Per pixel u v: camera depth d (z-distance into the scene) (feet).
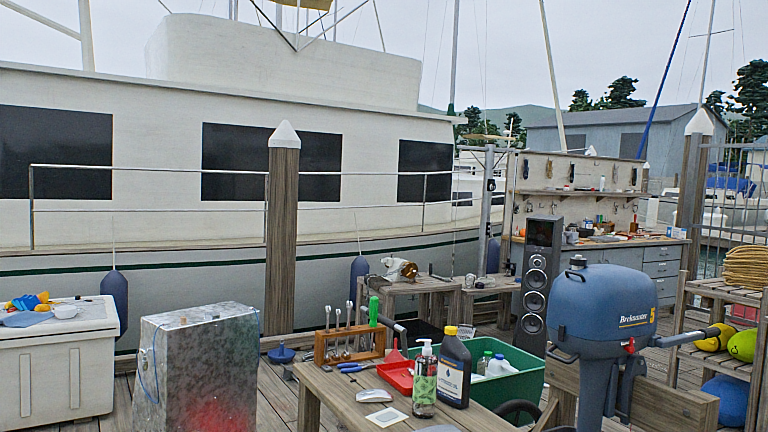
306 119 18.497
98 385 9.668
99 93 15.011
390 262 13.843
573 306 5.968
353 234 19.225
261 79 17.957
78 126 14.780
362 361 6.098
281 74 18.346
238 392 7.877
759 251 10.354
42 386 9.206
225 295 16.315
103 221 15.363
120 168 14.151
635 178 20.343
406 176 21.033
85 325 9.368
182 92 16.231
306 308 18.266
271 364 12.909
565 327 6.058
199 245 15.251
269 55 17.983
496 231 21.859
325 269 17.677
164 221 16.271
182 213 16.539
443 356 5.102
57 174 14.633
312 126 18.627
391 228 20.752
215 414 7.611
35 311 9.868
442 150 21.877
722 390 10.123
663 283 18.741
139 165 15.732
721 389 10.145
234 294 16.455
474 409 5.028
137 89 15.544
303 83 18.886
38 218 14.495
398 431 4.533
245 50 17.476
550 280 12.046
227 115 16.995
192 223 16.730
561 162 18.303
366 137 19.846
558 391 7.602
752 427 9.335
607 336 5.849
